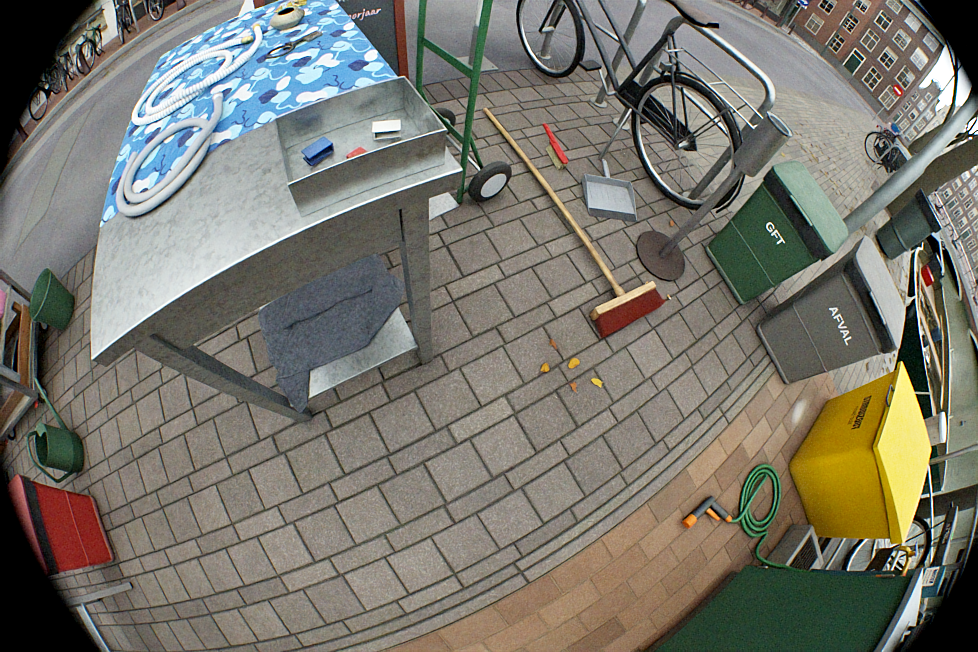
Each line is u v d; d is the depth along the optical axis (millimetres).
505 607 909
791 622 523
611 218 1551
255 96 414
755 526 1115
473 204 1452
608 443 1177
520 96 1819
